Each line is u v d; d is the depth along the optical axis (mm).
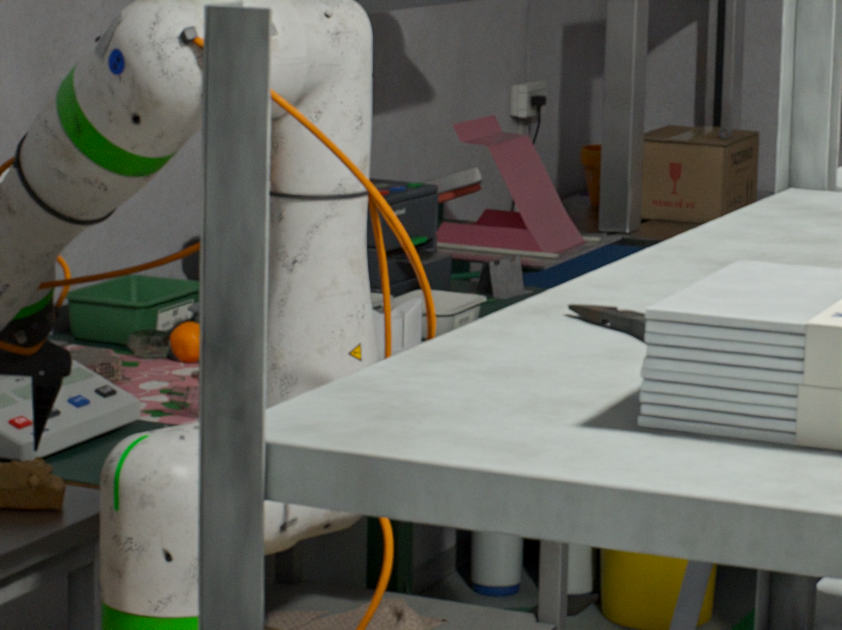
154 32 2199
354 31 2375
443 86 5187
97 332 3764
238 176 1145
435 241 4329
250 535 1165
